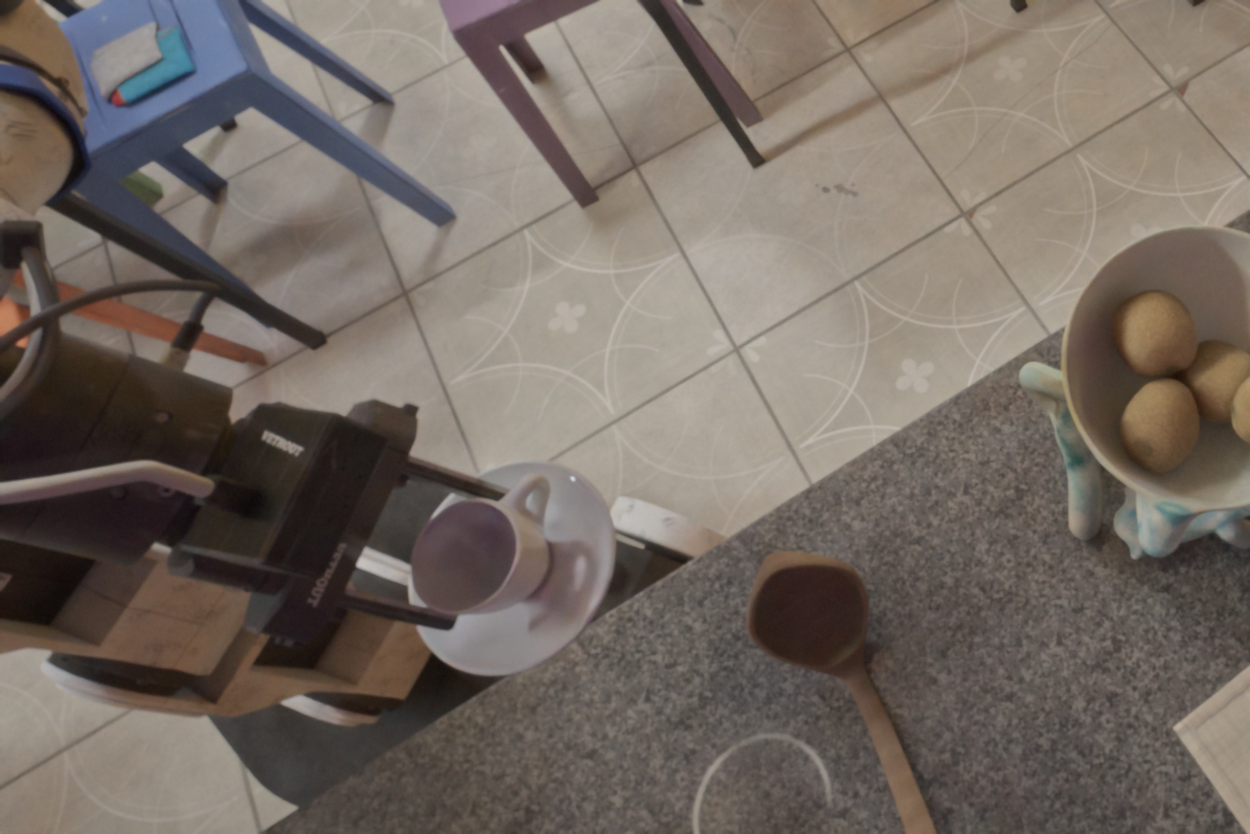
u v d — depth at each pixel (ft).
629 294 6.463
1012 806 2.271
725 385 6.160
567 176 6.502
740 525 5.803
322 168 7.023
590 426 6.116
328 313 6.552
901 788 2.237
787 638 2.351
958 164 6.683
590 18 7.403
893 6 7.256
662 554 5.317
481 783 2.366
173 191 7.028
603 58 7.245
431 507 5.374
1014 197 6.554
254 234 6.839
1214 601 2.419
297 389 6.347
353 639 4.437
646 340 6.324
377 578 4.663
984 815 2.268
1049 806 2.266
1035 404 2.649
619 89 7.123
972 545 2.512
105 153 5.355
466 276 6.595
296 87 7.330
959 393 2.677
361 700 4.514
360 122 7.160
